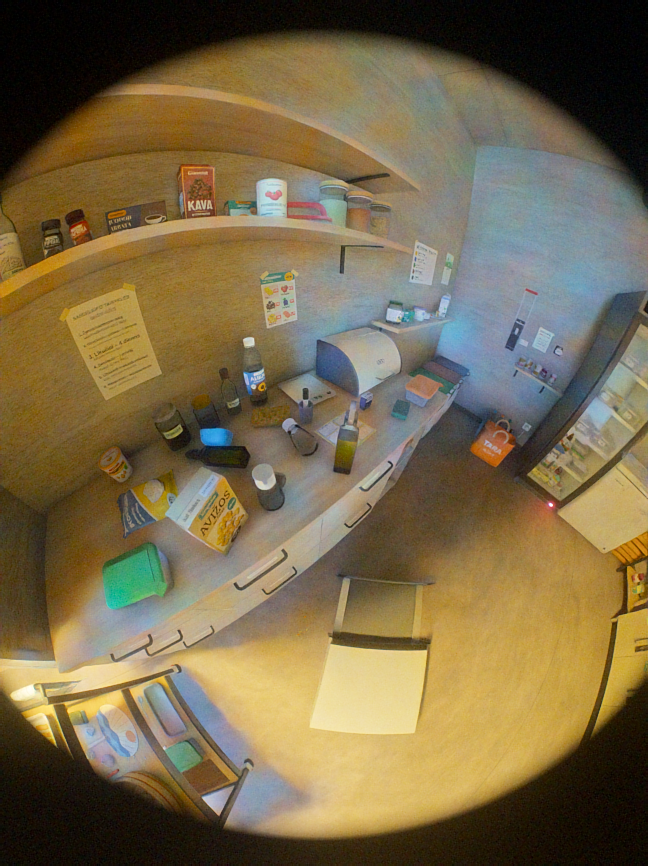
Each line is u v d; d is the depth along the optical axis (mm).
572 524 1063
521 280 1088
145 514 429
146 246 248
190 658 649
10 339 155
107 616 239
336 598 1003
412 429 734
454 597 938
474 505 1411
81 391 380
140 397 541
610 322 552
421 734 343
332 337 888
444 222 950
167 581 344
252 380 716
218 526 365
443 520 1343
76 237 134
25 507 290
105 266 255
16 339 169
